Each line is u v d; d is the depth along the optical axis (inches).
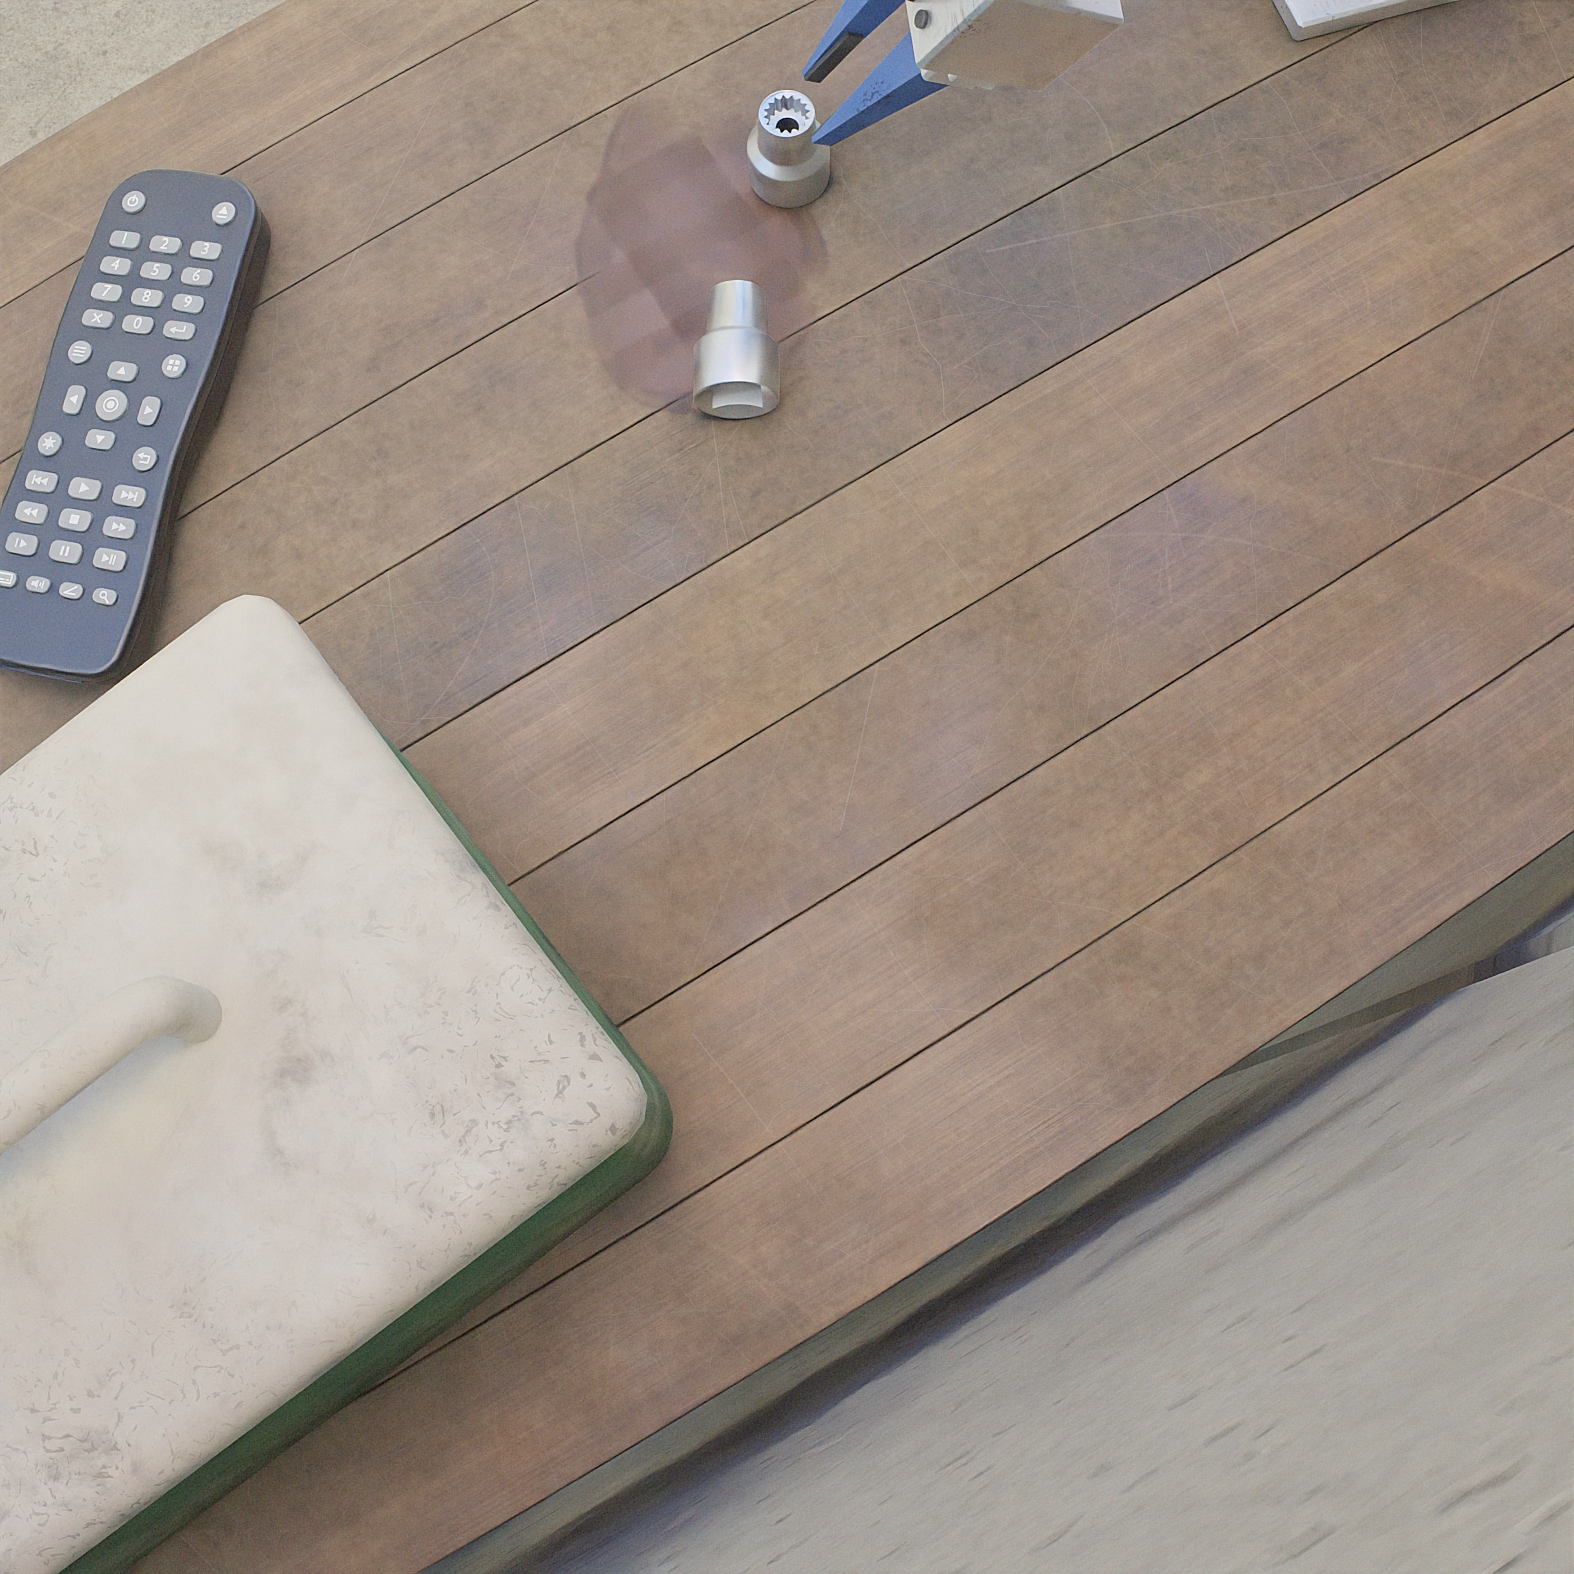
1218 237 27.91
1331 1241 13.80
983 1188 24.97
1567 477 27.14
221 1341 17.48
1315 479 27.09
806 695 26.38
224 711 18.79
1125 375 27.42
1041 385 27.37
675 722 26.29
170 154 28.21
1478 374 27.48
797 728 26.28
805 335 27.48
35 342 27.53
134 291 26.46
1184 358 27.48
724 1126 25.13
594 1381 24.41
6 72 63.89
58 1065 16.47
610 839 25.94
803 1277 24.72
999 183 28.08
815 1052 25.34
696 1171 25.00
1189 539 26.88
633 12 28.72
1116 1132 25.13
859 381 27.37
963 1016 25.45
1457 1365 8.44
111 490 25.85
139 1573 23.77
